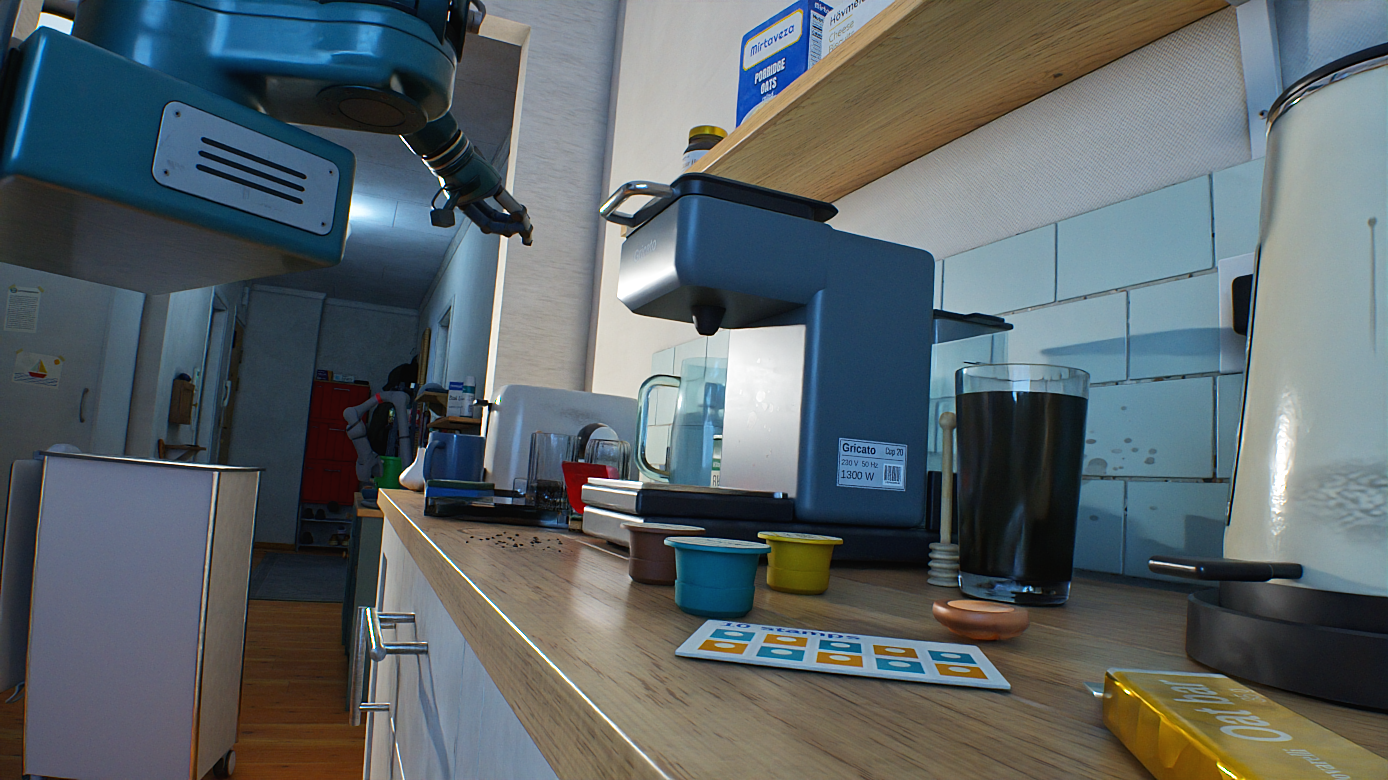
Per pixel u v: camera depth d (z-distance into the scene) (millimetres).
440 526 685
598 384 2001
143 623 1841
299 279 7151
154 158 411
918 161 912
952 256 830
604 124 2199
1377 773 109
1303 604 242
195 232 448
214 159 439
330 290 7551
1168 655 300
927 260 619
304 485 7572
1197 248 575
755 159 950
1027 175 755
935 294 848
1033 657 286
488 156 4000
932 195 883
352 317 8021
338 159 510
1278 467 263
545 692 232
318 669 3411
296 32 476
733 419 674
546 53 2145
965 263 811
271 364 7489
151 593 1852
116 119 393
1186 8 580
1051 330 699
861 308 591
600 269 2100
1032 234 731
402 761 733
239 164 452
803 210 581
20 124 354
